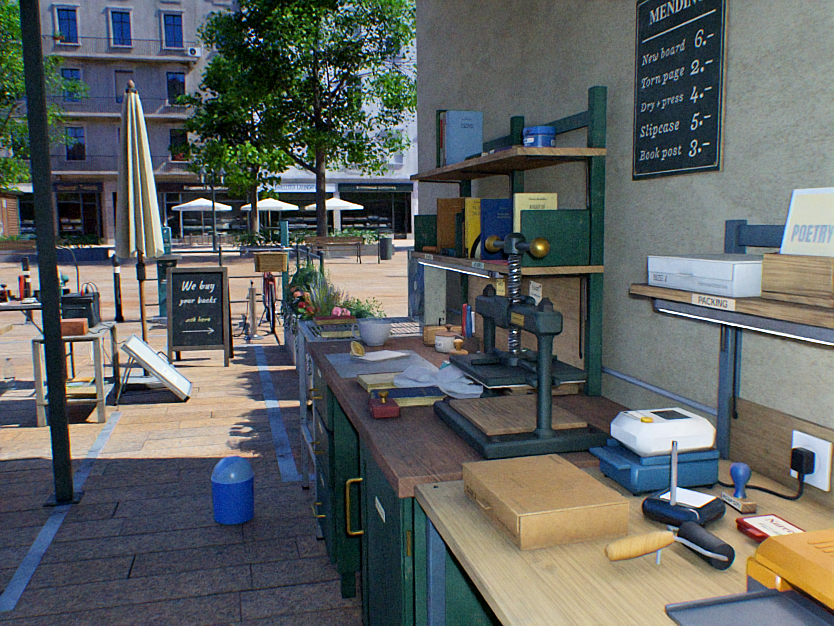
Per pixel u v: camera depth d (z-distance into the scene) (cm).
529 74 256.3
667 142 176.2
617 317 204.7
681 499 122.0
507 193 281.0
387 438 169.5
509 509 113.6
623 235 199.8
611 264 206.7
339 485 265.2
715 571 103.9
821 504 127.7
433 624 139.8
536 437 156.6
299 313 727.4
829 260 102.3
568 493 118.8
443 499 132.0
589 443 157.9
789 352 141.8
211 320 713.7
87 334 515.6
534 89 252.7
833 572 83.6
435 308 338.6
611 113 203.3
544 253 155.1
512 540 114.1
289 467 416.6
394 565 157.5
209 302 715.2
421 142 400.5
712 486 136.1
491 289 186.6
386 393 189.7
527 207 205.2
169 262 1036.0
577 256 201.6
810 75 133.9
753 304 111.6
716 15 156.8
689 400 169.8
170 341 705.8
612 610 93.9
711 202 162.9
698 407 166.0
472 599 152.2
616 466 131.5
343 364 257.5
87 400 509.9
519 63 264.5
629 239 196.9
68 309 536.5
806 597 89.1
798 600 87.5
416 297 353.5
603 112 199.1
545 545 112.3
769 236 138.0
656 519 119.7
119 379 586.1
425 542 148.2
